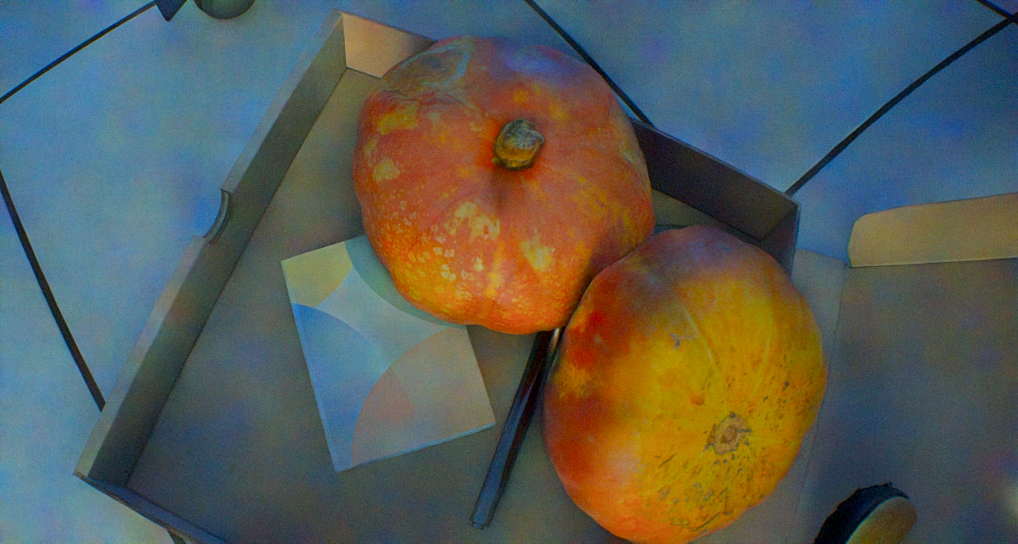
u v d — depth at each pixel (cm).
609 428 32.9
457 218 36.6
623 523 35.3
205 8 52.8
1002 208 34.3
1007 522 30.1
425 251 37.5
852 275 44.1
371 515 43.2
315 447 44.6
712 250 32.9
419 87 38.3
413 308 45.6
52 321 47.7
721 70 53.9
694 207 49.4
